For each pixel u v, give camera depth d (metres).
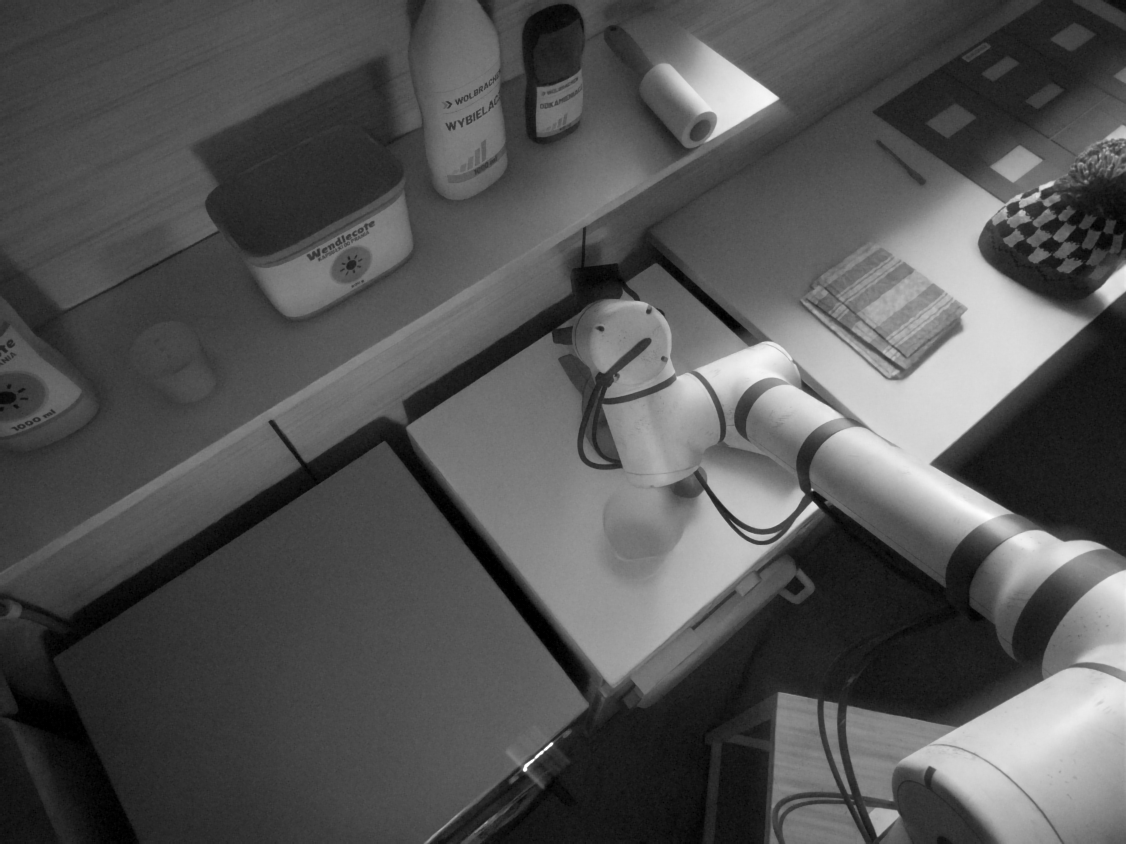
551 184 0.912
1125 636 0.500
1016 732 0.455
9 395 0.675
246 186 0.756
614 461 0.981
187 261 0.857
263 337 0.808
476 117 0.812
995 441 2.254
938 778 0.445
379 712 1.099
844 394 1.349
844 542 2.107
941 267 1.484
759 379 0.912
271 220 0.735
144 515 1.163
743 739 1.746
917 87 1.724
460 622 1.160
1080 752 0.433
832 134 1.660
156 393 0.775
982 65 1.759
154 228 0.824
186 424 0.758
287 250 0.718
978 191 1.579
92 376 0.785
